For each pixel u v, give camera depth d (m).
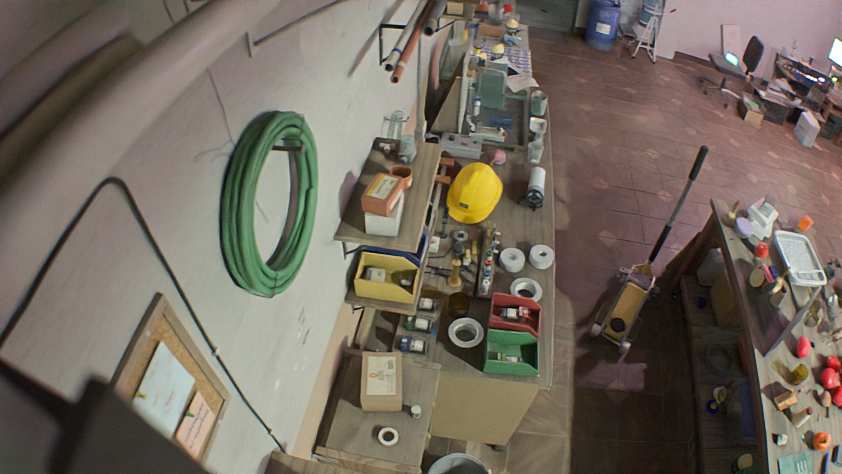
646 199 3.357
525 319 1.668
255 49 0.603
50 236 0.138
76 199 0.150
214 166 0.572
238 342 0.711
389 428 1.235
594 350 2.493
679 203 2.242
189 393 0.553
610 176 3.529
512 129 2.524
